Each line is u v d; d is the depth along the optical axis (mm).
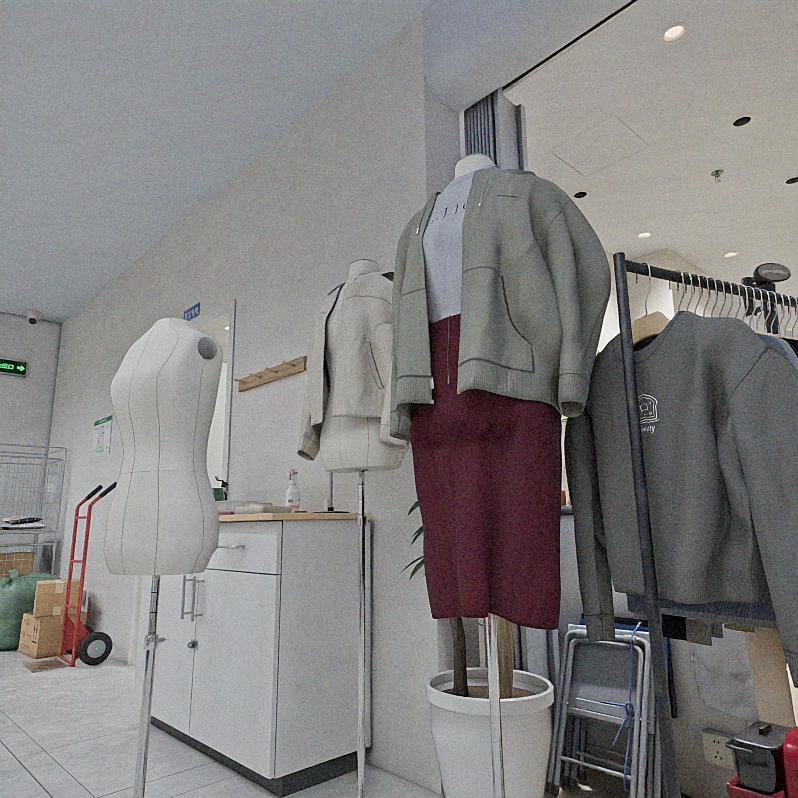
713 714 1916
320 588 2172
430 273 1548
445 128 2576
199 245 4036
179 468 1576
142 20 2635
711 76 2840
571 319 1365
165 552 1498
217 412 4553
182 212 4203
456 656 1975
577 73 2798
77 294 5653
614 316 4521
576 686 2090
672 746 1164
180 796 2004
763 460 1065
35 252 4797
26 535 5924
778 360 1091
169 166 3673
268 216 3376
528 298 1386
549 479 1363
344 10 2587
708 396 1183
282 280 3171
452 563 1439
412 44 2612
